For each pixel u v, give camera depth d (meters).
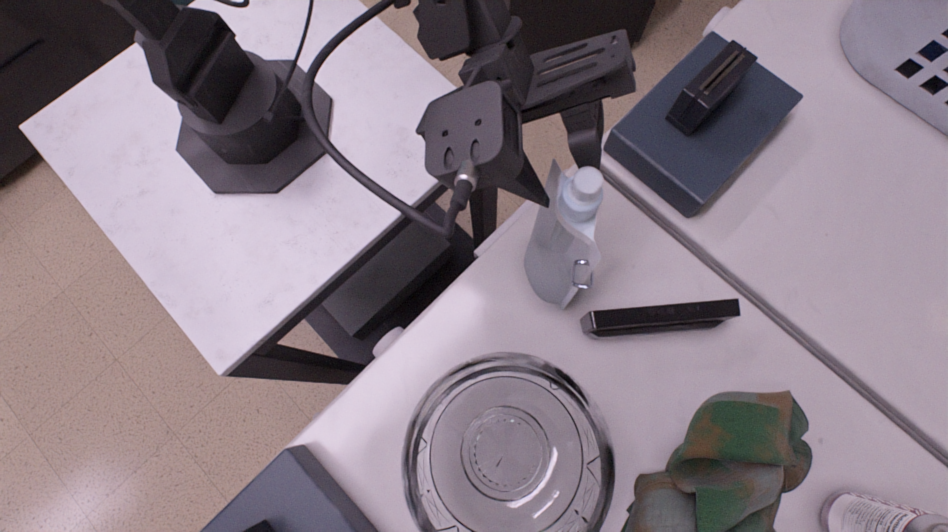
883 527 0.423
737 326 0.564
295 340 1.488
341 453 0.535
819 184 0.610
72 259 1.573
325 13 0.726
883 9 0.571
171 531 1.351
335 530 0.469
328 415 0.546
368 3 1.826
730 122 0.580
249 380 1.458
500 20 0.293
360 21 0.270
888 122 0.632
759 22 0.678
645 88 1.705
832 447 0.527
